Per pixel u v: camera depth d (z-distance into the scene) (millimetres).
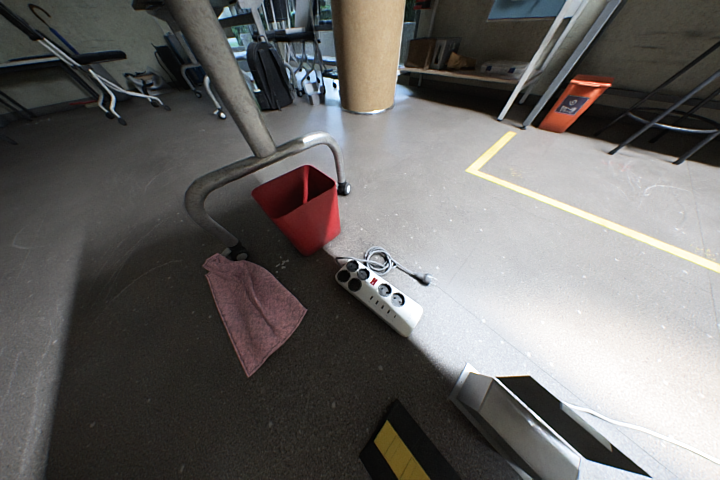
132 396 382
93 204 850
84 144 1370
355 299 492
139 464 319
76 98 2165
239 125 367
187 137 1335
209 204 800
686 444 291
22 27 1151
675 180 728
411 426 326
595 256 530
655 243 545
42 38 1191
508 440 260
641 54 939
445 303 471
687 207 630
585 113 1194
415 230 637
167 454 325
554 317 433
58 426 356
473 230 622
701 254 511
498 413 279
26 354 445
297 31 1601
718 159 805
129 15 2081
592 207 658
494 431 275
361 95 1333
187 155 1136
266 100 1563
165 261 611
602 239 567
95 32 2005
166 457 323
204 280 556
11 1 1643
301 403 362
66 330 479
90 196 897
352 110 1452
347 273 518
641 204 653
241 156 1084
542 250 555
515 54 1278
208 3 252
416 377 377
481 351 399
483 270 524
